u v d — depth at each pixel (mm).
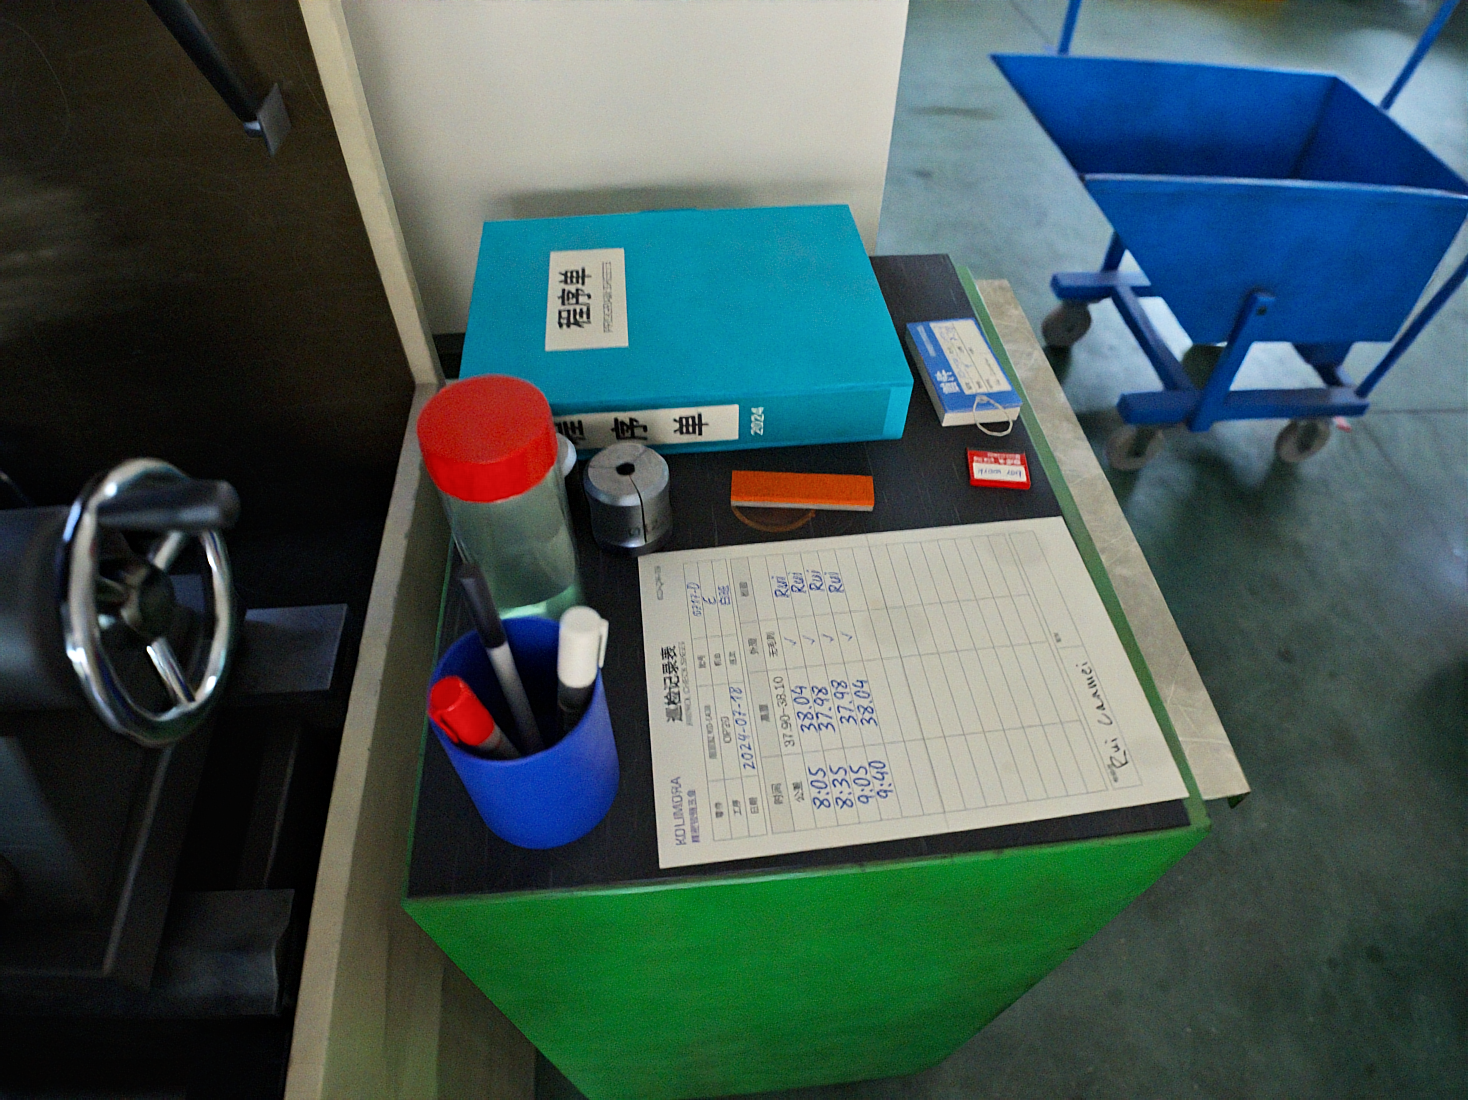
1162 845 476
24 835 385
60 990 412
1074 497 643
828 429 638
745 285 681
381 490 861
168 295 667
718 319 653
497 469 403
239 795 689
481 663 439
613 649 532
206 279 661
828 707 509
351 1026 474
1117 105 1744
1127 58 1674
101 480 337
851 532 595
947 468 636
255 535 897
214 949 449
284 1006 467
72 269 636
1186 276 1504
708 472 629
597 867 448
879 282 783
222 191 608
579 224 735
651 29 754
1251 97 1741
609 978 575
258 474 827
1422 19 4307
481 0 721
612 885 446
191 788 495
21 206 589
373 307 701
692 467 632
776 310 661
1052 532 597
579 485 584
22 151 558
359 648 624
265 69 546
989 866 469
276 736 587
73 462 787
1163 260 1474
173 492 326
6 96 525
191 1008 440
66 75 524
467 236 898
